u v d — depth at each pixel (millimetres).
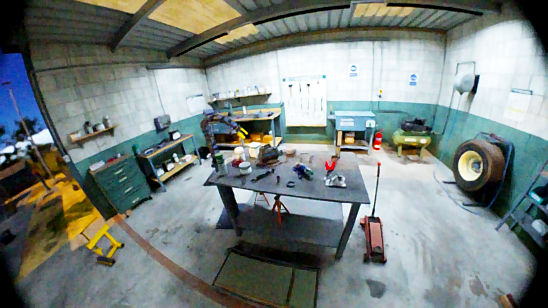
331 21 2129
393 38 2073
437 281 700
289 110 3541
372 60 2426
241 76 3560
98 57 1454
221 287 1035
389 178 2071
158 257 1277
